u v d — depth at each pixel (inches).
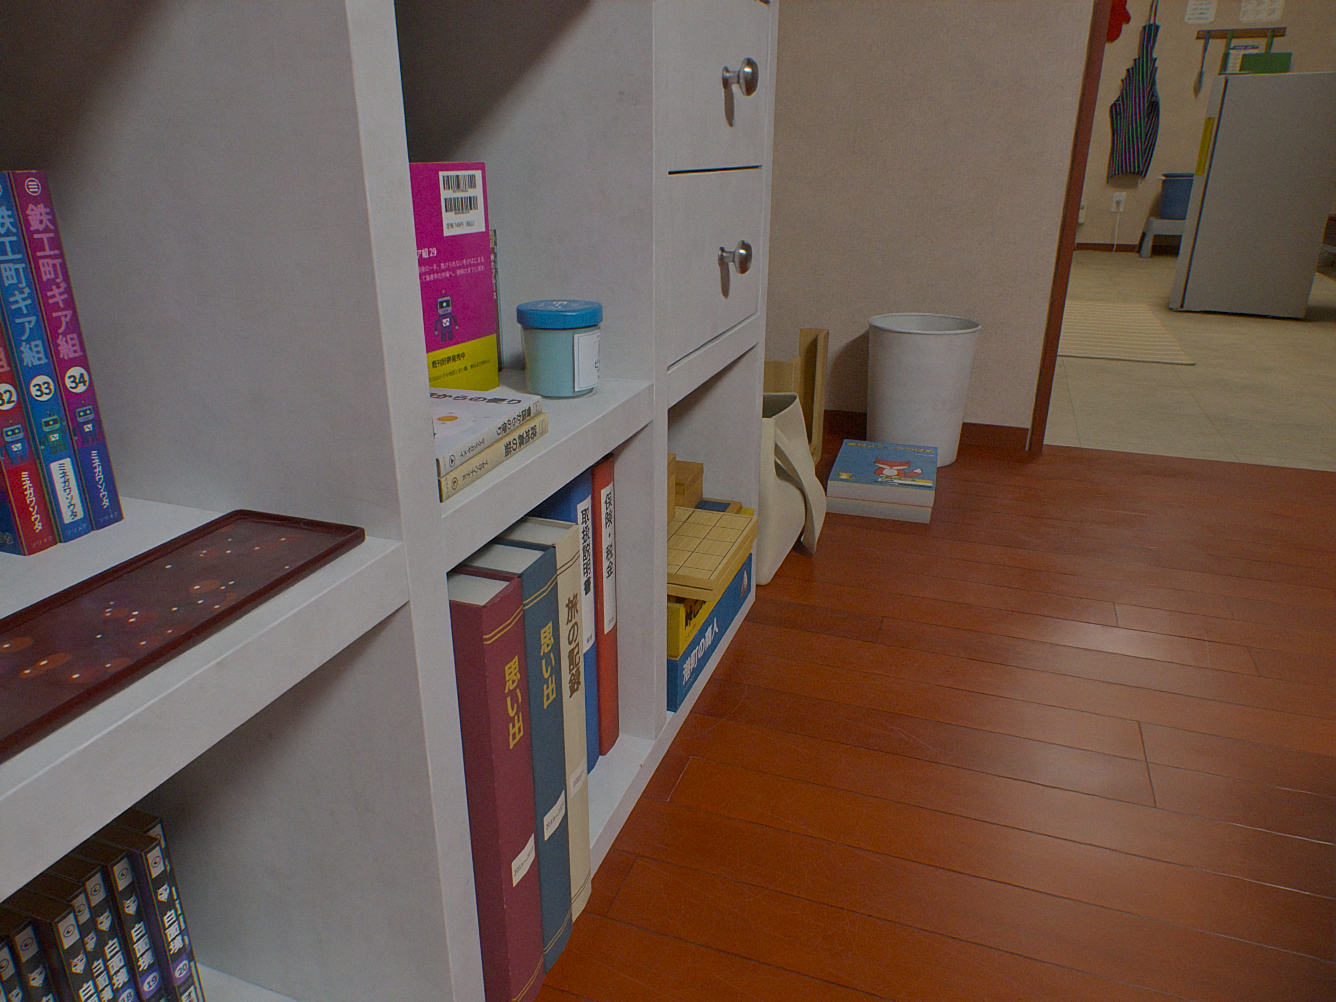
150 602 15.94
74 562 17.88
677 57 30.39
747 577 48.06
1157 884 31.80
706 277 36.32
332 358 17.96
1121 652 46.46
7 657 14.22
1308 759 38.32
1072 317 137.86
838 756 38.49
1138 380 101.11
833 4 71.48
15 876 11.71
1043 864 32.69
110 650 14.42
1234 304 139.21
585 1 28.38
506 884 23.42
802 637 47.86
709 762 38.11
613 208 30.29
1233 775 37.34
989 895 31.33
